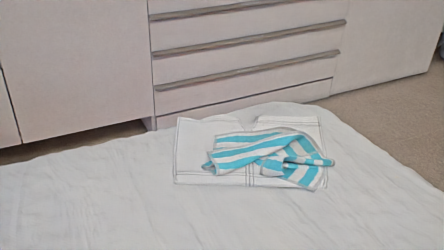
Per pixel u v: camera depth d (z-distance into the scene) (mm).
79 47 1517
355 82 2227
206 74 1799
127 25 1550
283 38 1876
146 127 1931
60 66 1523
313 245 512
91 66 1570
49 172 623
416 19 2181
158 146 675
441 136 1946
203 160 637
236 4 1691
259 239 518
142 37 1596
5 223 537
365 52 2147
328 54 2011
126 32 1561
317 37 1956
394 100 2193
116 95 1670
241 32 1769
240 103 1968
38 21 1420
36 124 1594
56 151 1785
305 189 595
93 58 1558
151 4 1549
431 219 553
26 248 503
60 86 1559
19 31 1412
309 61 2008
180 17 1621
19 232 526
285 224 539
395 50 2232
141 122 1974
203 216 544
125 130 1919
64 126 1644
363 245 514
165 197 577
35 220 541
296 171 617
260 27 1796
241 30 1764
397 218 548
